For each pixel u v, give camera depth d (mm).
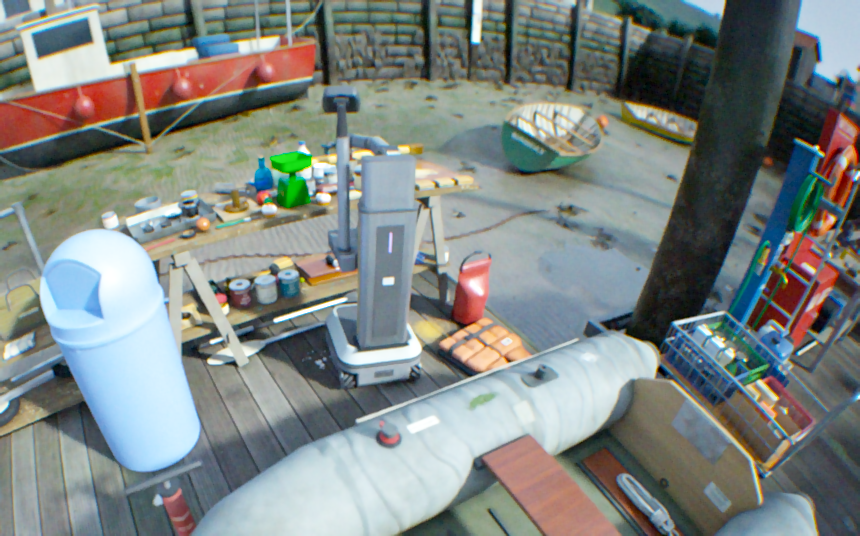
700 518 1416
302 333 2755
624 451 1689
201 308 2526
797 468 1891
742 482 1200
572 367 1520
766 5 838
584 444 1725
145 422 1956
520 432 1420
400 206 1698
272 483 1284
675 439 1439
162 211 2154
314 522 1232
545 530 1188
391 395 2388
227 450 2233
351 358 2264
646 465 1614
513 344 2472
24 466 2272
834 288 2599
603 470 1627
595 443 1725
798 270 1800
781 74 1049
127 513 2048
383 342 2212
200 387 2523
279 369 2565
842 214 1317
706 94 1450
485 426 1395
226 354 2647
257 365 2600
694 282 2101
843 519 1643
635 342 1631
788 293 1931
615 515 1516
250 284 2647
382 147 1639
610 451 1683
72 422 2442
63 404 2331
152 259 1913
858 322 2913
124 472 2196
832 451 1933
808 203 1407
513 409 1421
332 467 1314
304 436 2253
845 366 2445
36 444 2363
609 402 1528
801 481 1835
